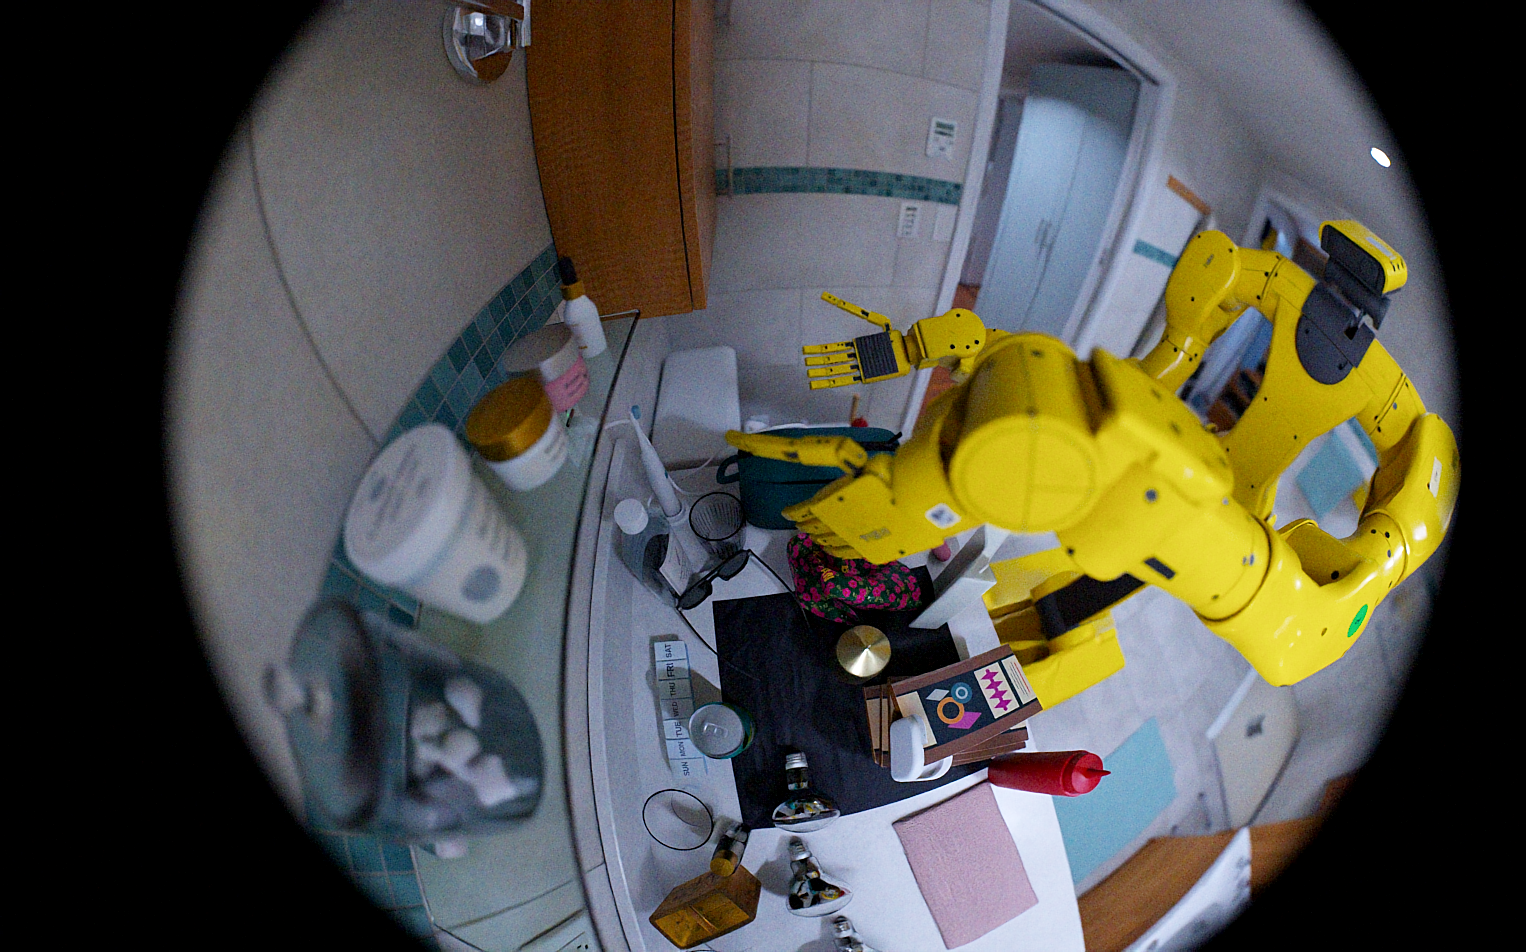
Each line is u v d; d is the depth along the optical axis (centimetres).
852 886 19.9
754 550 55.2
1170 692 83.7
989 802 26.8
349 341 8.9
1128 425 11.4
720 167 78.6
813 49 58.9
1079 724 86.4
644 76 24.4
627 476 55.2
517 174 24.4
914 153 83.1
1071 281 161.0
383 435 12.0
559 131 25.7
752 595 49.9
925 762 26.3
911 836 24.7
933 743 28.1
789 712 38.1
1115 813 52.0
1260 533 10.4
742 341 119.3
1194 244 30.4
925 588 51.4
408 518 8.0
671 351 114.2
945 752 27.1
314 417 6.5
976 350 53.0
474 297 21.4
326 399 7.4
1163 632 106.1
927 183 90.2
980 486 16.8
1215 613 11.6
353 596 7.3
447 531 9.3
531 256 30.4
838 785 31.0
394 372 13.0
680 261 41.5
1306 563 8.9
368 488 8.3
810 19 52.5
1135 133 80.6
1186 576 12.5
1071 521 15.2
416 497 8.7
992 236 318.9
